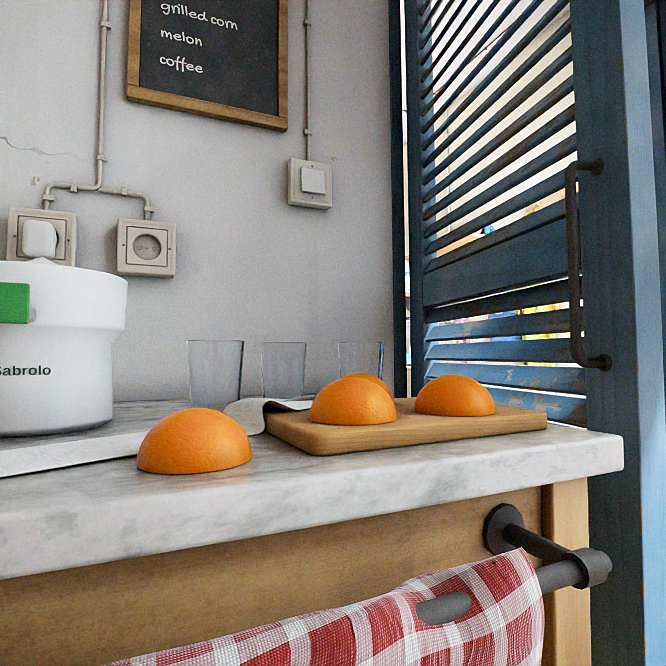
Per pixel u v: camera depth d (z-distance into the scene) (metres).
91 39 0.684
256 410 0.397
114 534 0.208
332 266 0.836
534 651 0.244
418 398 0.404
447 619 0.227
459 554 0.325
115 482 0.239
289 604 0.271
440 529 0.320
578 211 0.474
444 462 0.288
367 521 0.296
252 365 0.765
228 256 0.756
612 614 0.418
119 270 0.655
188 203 0.733
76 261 0.652
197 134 0.744
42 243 0.591
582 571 0.270
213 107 0.740
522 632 0.237
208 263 0.742
